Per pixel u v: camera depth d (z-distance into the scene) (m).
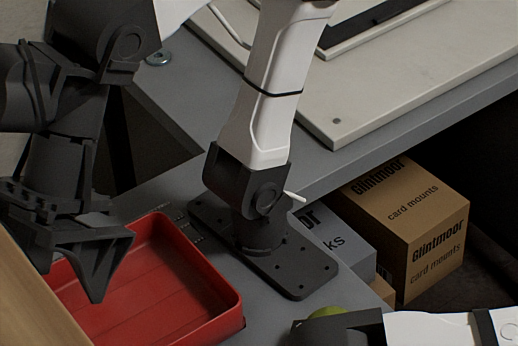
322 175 1.511
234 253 1.281
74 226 0.942
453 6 1.741
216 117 1.606
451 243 2.342
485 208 2.444
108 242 0.979
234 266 1.267
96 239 0.953
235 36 1.108
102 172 2.149
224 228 1.296
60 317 0.459
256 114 1.138
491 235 2.491
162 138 2.196
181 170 1.385
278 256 1.262
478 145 2.359
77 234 0.933
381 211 2.283
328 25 1.693
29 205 0.931
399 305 2.358
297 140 1.564
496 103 2.241
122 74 0.931
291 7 1.078
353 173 1.547
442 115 1.598
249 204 1.178
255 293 1.237
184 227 1.314
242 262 1.271
